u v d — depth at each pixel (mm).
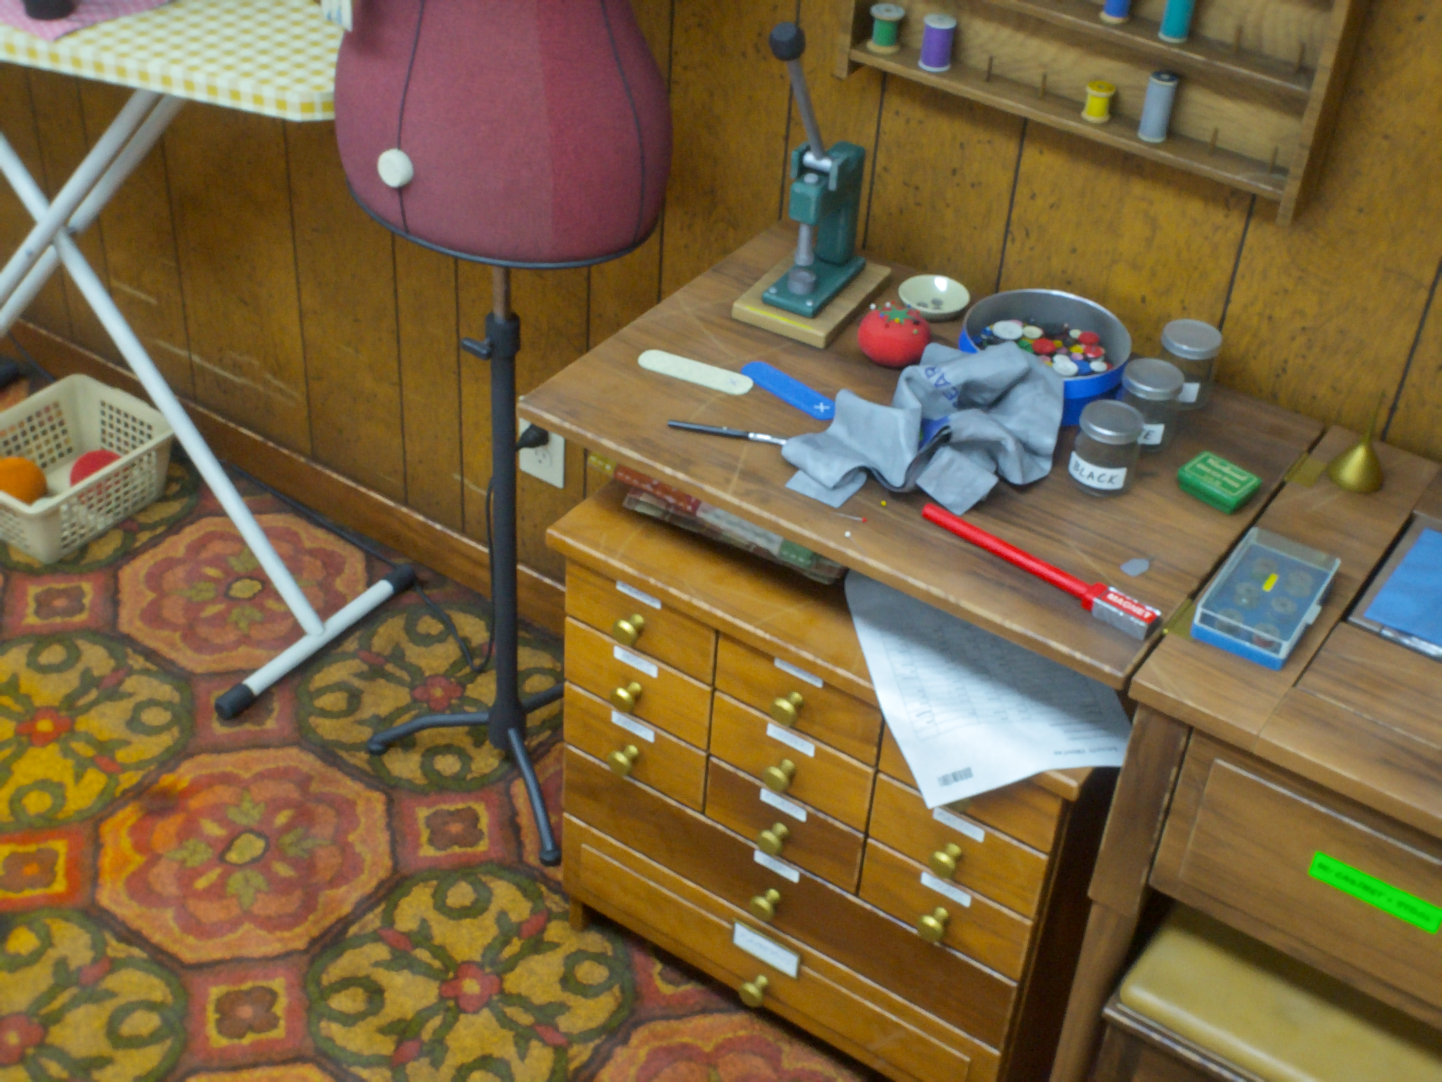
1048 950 1869
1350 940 1530
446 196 1800
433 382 2554
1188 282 1851
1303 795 1488
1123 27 1706
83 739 2442
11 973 2154
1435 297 1720
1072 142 1846
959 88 1815
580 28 1739
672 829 2014
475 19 1727
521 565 2630
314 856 2315
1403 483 1737
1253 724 1476
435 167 1788
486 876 2307
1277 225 1771
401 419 2633
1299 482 1726
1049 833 1705
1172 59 1732
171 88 2025
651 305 2263
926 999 1918
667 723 1930
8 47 2057
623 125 1781
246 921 2232
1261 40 1677
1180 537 1657
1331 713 1491
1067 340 1845
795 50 1644
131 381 2933
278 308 2661
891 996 1948
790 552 1735
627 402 1764
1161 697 1503
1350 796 1448
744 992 2036
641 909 2113
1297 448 1773
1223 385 1886
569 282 2320
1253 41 1682
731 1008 2178
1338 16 1580
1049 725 1694
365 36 1807
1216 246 1816
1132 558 1630
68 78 2668
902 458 1686
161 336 2851
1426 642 1556
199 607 2651
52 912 2224
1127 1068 1717
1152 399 1717
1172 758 1541
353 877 2293
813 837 1891
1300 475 1735
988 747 1674
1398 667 1538
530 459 2514
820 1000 2012
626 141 1788
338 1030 2122
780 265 1937
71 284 2915
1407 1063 1615
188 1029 2110
